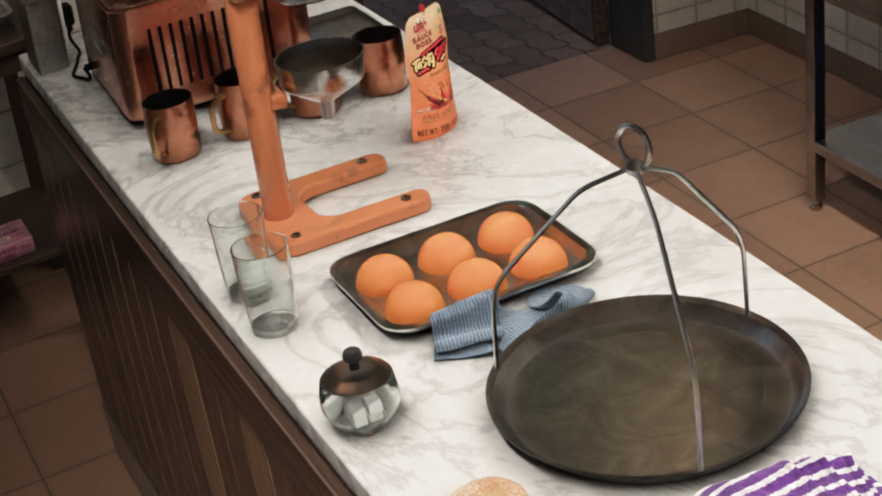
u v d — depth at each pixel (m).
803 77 4.707
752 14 4.966
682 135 4.423
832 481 1.566
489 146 2.322
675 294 1.557
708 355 1.813
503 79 4.849
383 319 1.896
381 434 1.739
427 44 2.295
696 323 1.871
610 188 2.181
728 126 4.452
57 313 3.875
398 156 2.319
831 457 1.596
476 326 1.883
